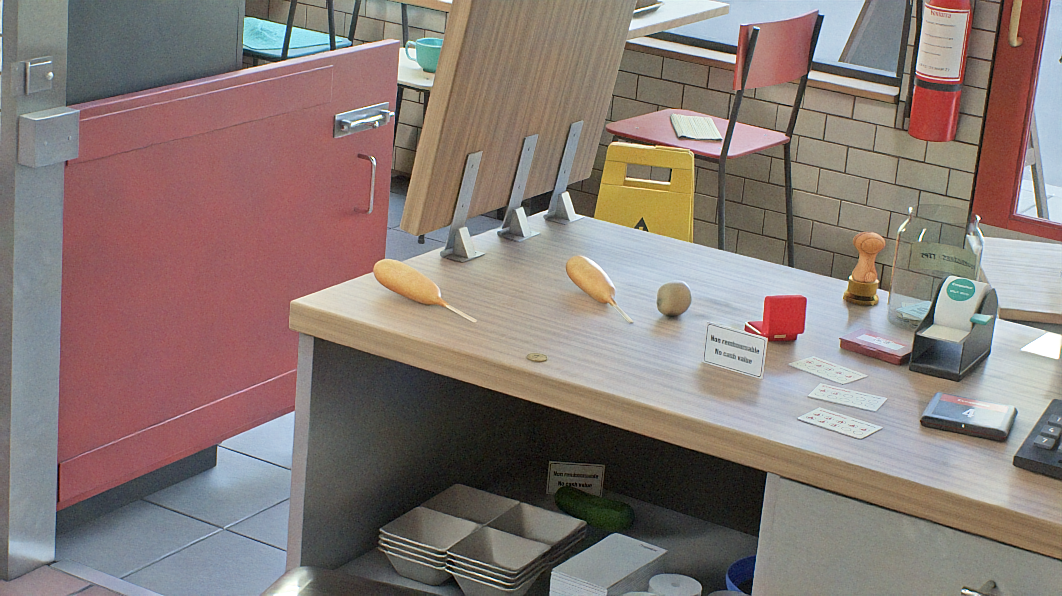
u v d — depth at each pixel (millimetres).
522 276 3068
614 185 5227
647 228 5215
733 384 2720
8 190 3856
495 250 3176
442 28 6856
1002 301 3174
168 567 4191
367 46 4727
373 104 4783
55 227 3960
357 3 6709
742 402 2661
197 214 4348
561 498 3312
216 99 4306
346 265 4838
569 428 3451
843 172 6256
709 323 2771
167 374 4384
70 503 4220
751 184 6412
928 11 5869
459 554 3022
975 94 5999
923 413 2643
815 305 3059
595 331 2868
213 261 4427
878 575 2526
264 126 4468
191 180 4307
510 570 3055
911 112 5971
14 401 3974
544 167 3291
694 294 3058
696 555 3229
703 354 2785
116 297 4195
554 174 3329
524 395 2715
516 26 3045
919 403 2713
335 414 2989
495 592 2988
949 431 2625
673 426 2612
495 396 3357
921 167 6126
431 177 3016
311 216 4681
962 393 2763
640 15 5999
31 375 3997
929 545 2484
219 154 4363
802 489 2553
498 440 3397
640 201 5219
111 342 4213
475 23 2947
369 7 6983
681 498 3370
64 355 4106
